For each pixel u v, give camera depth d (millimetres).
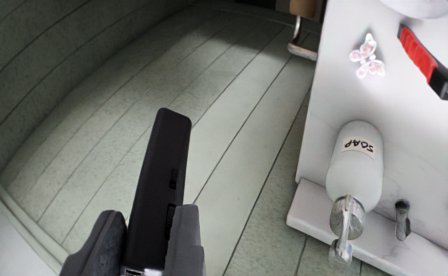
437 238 376
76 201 378
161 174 140
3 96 339
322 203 392
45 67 436
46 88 464
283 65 660
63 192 384
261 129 507
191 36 723
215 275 348
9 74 334
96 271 85
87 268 80
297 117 540
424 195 338
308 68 669
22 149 430
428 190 330
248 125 509
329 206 390
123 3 599
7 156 403
